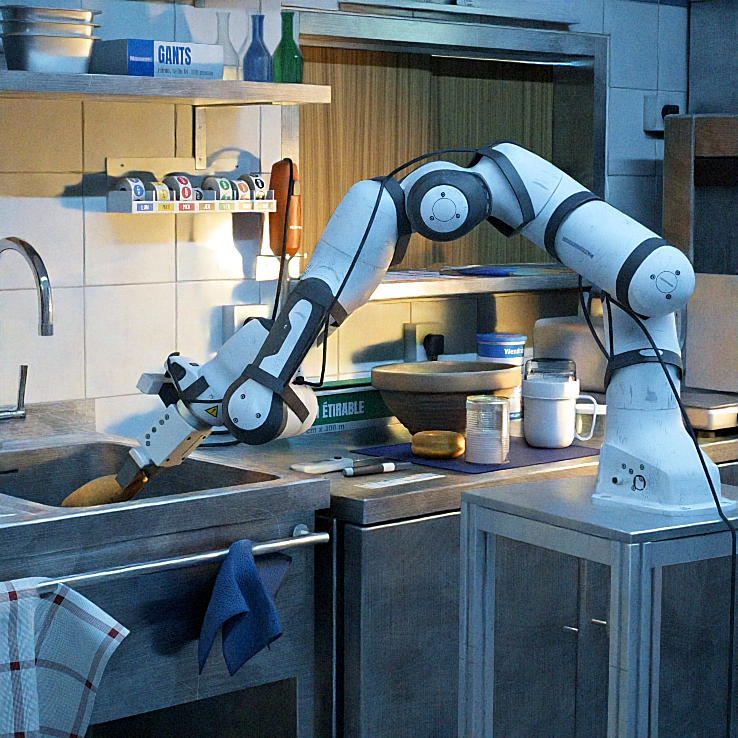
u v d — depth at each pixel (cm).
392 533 275.4
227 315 338.6
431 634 283.2
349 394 342.8
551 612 302.6
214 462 287.4
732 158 388.2
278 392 255.6
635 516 253.3
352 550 273.3
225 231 338.6
